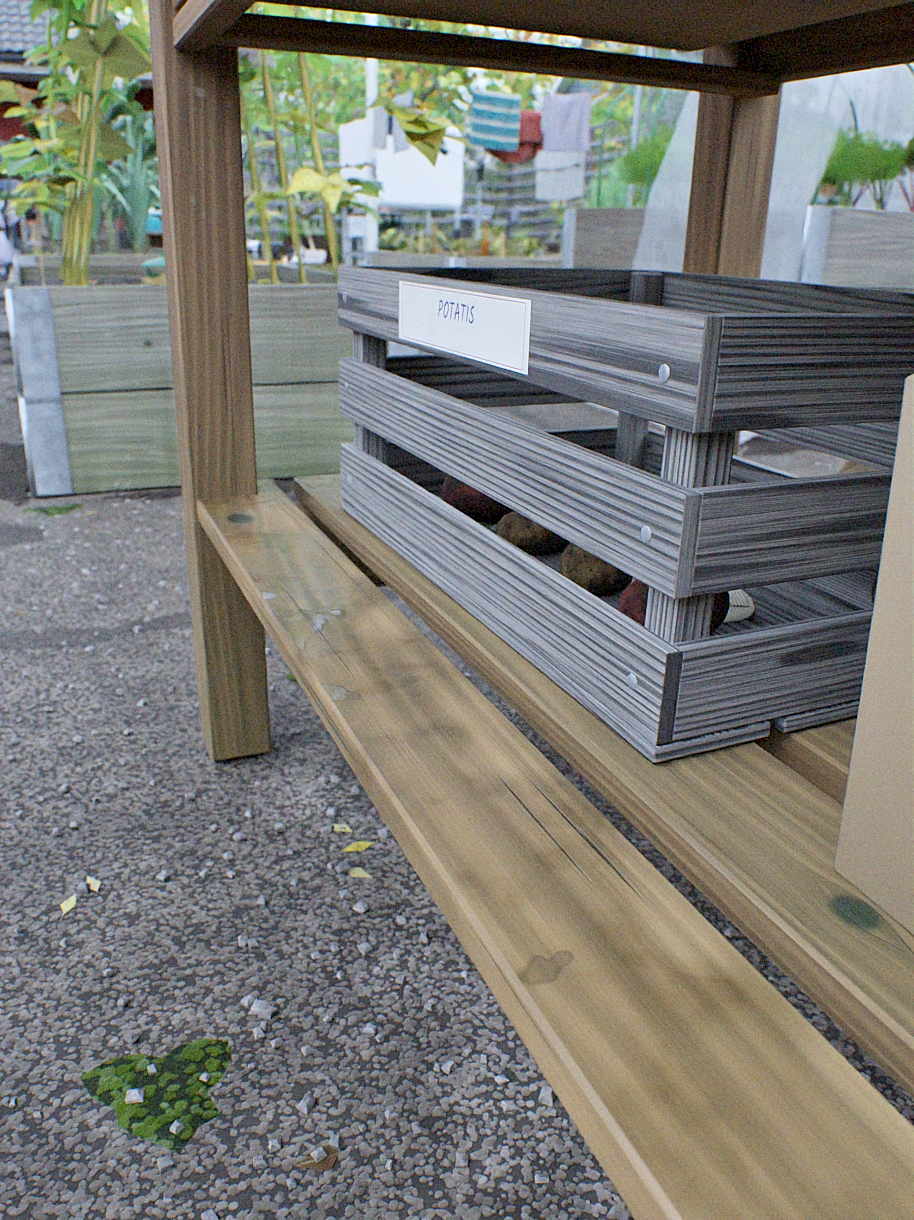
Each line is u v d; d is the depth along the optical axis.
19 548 1.547
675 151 3.028
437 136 1.821
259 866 0.801
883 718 0.334
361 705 0.489
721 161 0.941
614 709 0.461
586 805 0.408
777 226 2.383
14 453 2.171
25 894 0.758
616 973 0.315
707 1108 0.265
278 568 0.681
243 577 0.676
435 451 0.619
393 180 11.643
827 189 6.280
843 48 0.805
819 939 0.332
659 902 0.349
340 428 2.018
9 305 1.689
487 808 0.405
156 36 0.723
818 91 6.782
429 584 0.658
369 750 0.447
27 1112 0.568
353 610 0.610
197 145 0.746
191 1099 0.579
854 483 0.427
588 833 0.389
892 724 0.330
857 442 0.667
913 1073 0.289
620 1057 0.282
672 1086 0.272
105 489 1.872
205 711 0.938
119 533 1.636
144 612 1.312
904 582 0.316
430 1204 0.520
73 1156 0.541
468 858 0.372
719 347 0.372
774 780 0.430
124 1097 0.579
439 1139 0.559
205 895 0.764
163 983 0.673
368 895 0.769
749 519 0.408
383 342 0.757
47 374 1.754
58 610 1.309
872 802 0.344
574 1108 0.280
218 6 0.572
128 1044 0.620
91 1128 0.559
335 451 2.032
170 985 0.671
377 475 0.728
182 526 1.683
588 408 2.926
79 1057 0.608
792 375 0.390
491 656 0.551
